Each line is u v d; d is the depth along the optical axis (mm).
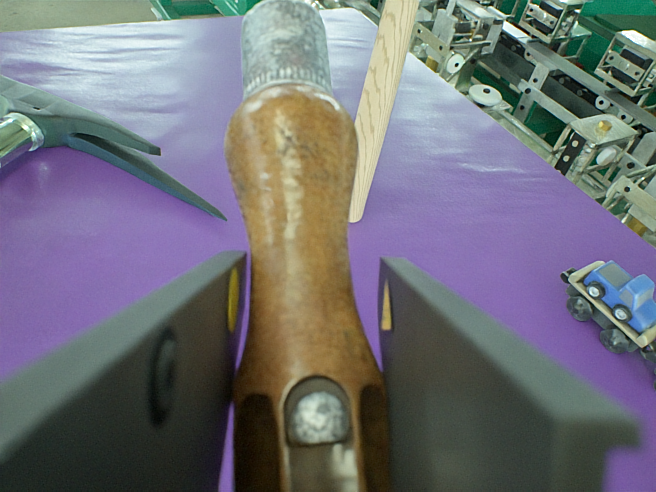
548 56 847
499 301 387
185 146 456
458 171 496
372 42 667
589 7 1065
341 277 90
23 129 398
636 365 365
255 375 80
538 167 524
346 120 100
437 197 463
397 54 320
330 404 75
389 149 504
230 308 78
